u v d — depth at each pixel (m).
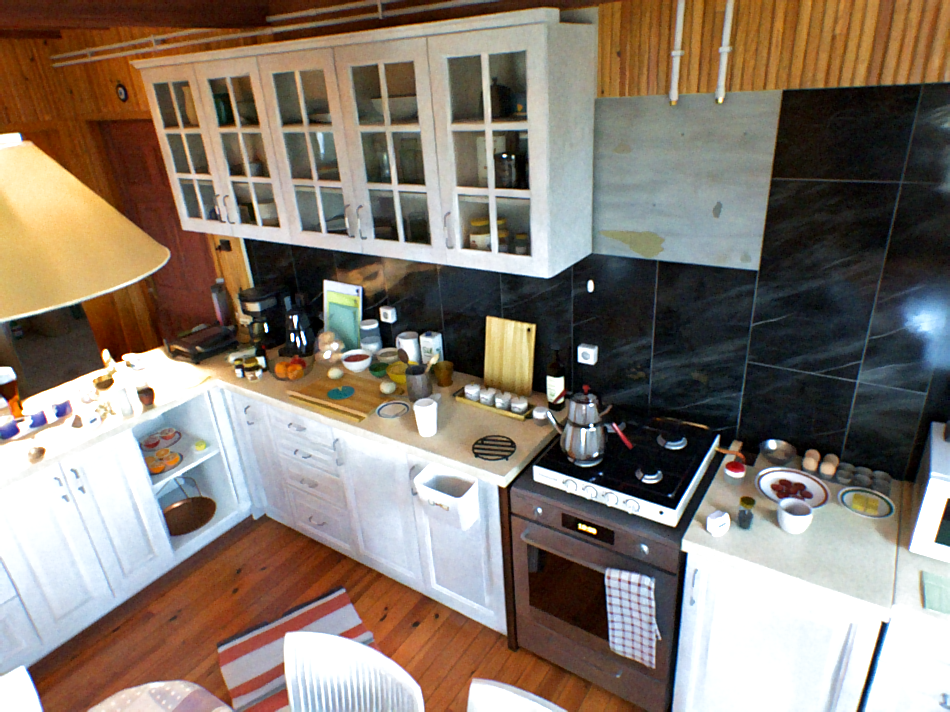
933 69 1.584
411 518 2.600
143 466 2.857
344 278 3.147
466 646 2.593
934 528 1.643
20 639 2.540
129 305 4.574
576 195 2.119
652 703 2.190
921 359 1.838
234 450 3.237
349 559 3.111
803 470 2.065
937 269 1.732
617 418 2.336
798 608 1.727
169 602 2.929
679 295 2.182
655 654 2.090
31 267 0.841
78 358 5.782
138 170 3.956
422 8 2.293
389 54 2.077
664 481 2.002
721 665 1.954
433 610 2.779
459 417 2.550
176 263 4.124
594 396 2.035
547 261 2.038
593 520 2.022
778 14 1.721
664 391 2.361
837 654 1.715
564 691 2.378
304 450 2.881
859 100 1.686
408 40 2.015
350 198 2.435
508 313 2.640
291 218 2.681
